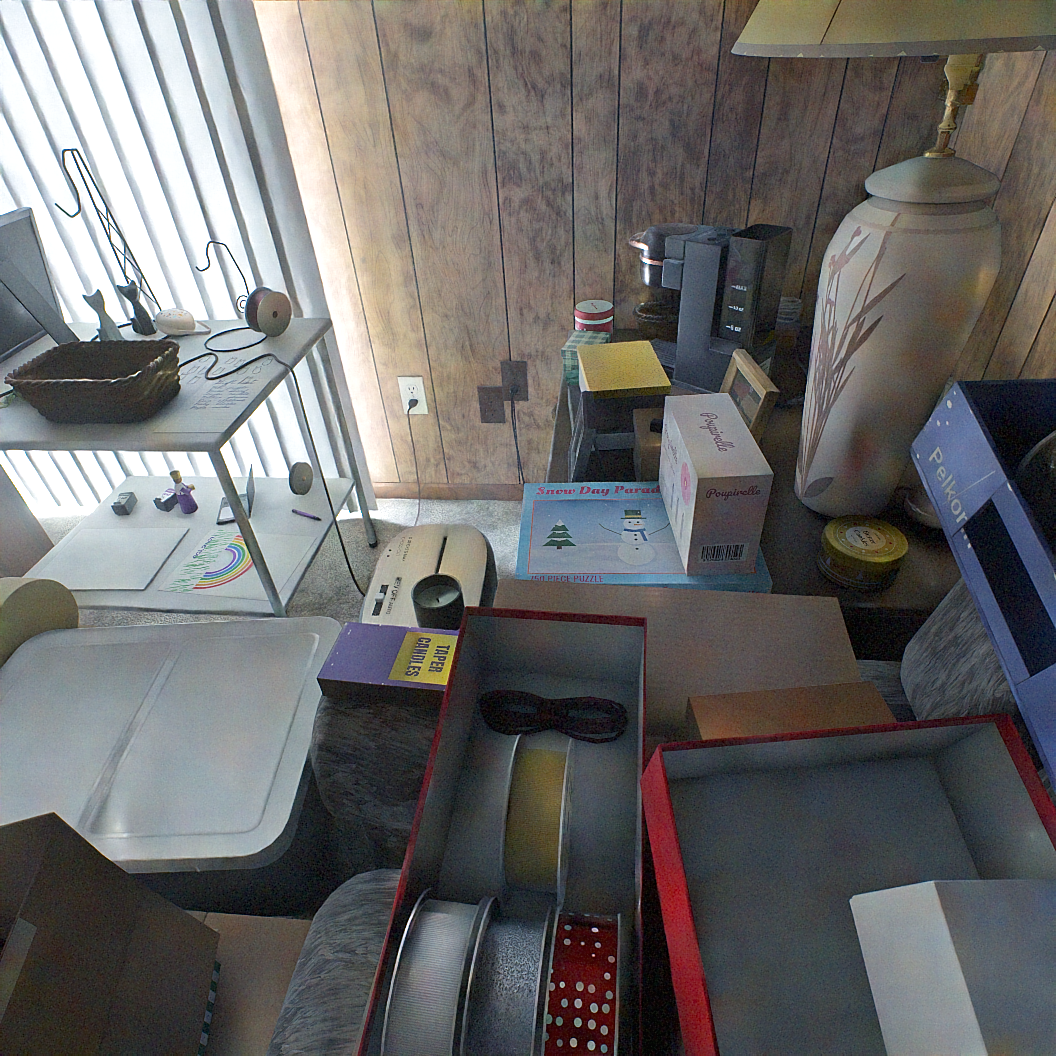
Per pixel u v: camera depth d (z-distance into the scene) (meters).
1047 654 0.267
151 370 1.101
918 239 0.709
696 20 1.253
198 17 1.262
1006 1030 0.205
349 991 0.648
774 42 0.610
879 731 0.346
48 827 0.610
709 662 0.606
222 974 0.789
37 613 1.246
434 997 0.352
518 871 0.418
